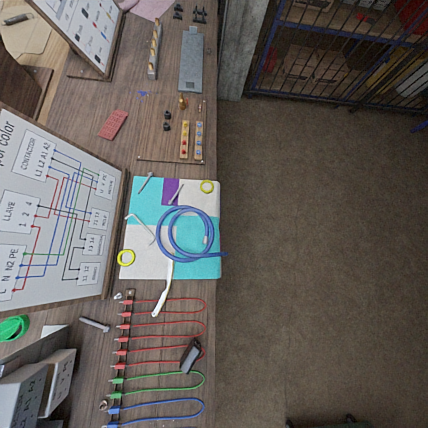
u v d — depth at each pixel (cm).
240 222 149.3
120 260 57.8
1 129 37.1
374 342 136.3
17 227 37.9
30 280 39.0
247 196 156.6
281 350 127.1
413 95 195.2
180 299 57.5
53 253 43.3
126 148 70.0
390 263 155.8
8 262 36.2
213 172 71.8
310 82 185.2
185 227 63.9
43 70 73.6
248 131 175.8
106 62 76.4
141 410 49.2
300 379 123.6
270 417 115.8
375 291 147.3
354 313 140.4
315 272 145.5
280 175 166.5
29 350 39.7
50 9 58.3
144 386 50.7
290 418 116.9
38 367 36.8
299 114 190.0
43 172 43.0
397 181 181.6
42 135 43.5
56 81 74.3
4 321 47.8
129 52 83.4
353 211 165.6
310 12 130.1
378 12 141.3
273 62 171.9
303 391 121.9
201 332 55.8
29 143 41.1
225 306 130.4
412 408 127.2
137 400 49.7
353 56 228.2
